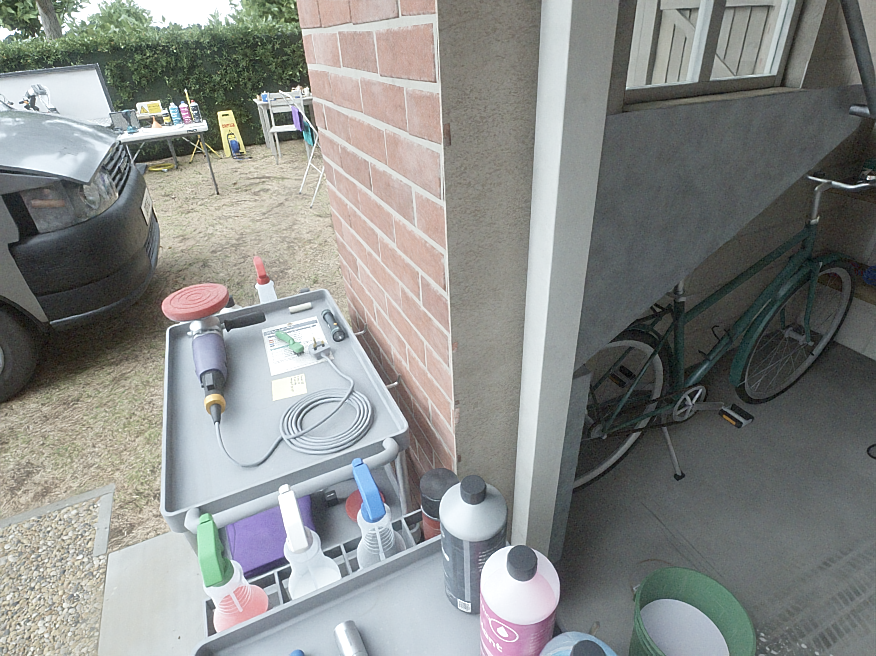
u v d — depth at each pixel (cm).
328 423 99.2
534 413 89.6
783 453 186.4
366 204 103.3
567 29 55.7
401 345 109.2
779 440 192.2
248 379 113.1
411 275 88.4
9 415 228.4
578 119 61.9
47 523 174.7
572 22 55.2
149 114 612.9
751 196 88.6
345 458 88.0
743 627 112.0
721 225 88.8
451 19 54.9
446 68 57.3
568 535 161.8
